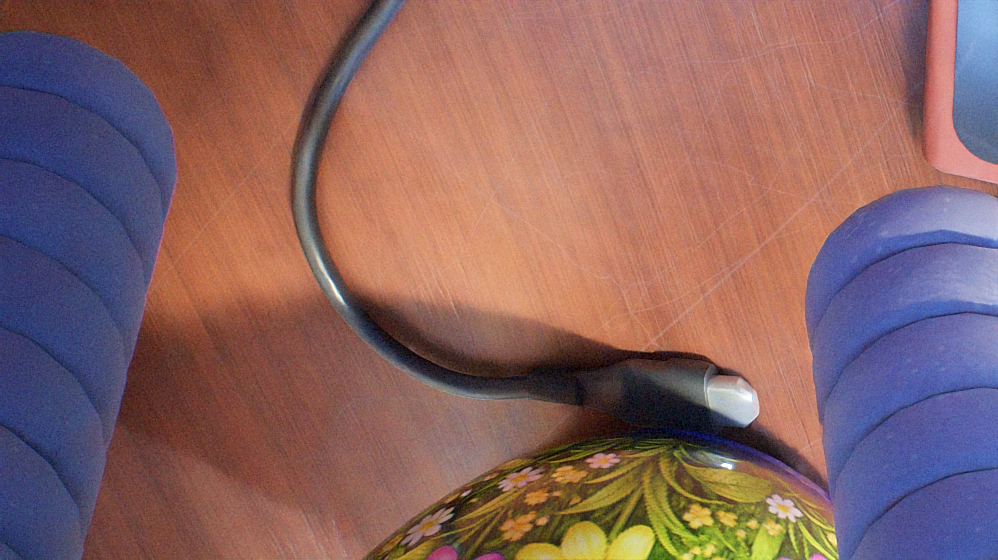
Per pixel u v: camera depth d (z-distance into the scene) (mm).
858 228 142
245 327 429
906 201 142
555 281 400
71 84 131
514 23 377
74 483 115
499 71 382
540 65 379
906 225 140
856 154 368
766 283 386
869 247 141
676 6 365
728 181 379
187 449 450
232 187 413
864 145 367
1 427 112
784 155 373
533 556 351
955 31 340
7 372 114
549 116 384
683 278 391
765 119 370
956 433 127
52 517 112
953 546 122
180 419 447
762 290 387
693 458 381
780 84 366
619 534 356
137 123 133
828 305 142
